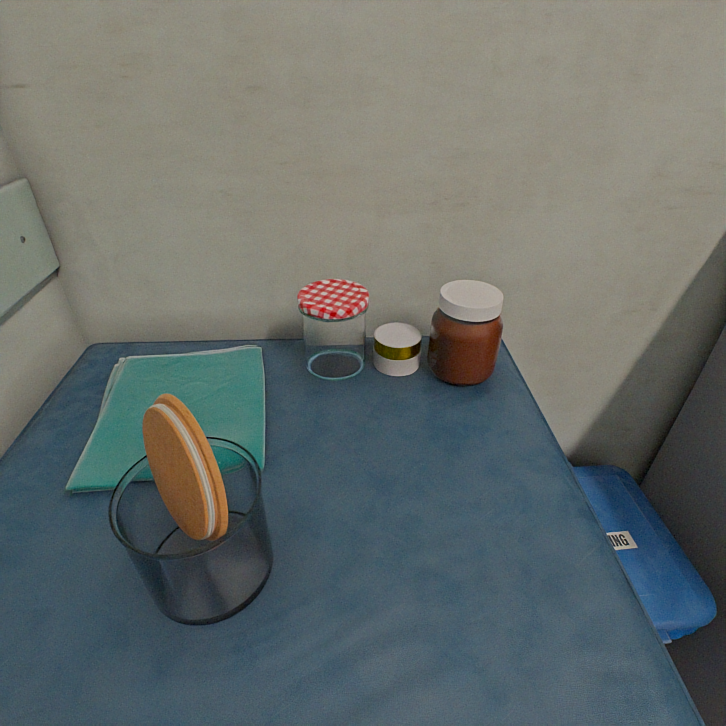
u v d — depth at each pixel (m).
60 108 0.512
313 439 0.491
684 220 0.618
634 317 0.706
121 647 0.318
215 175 0.563
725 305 0.699
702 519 0.734
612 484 0.792
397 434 0.496
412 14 0.476
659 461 0.840
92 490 0.430
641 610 0.349
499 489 0.435
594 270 0.657
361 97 0.520
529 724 0.283
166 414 0.283
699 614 0.613
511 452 0.474
